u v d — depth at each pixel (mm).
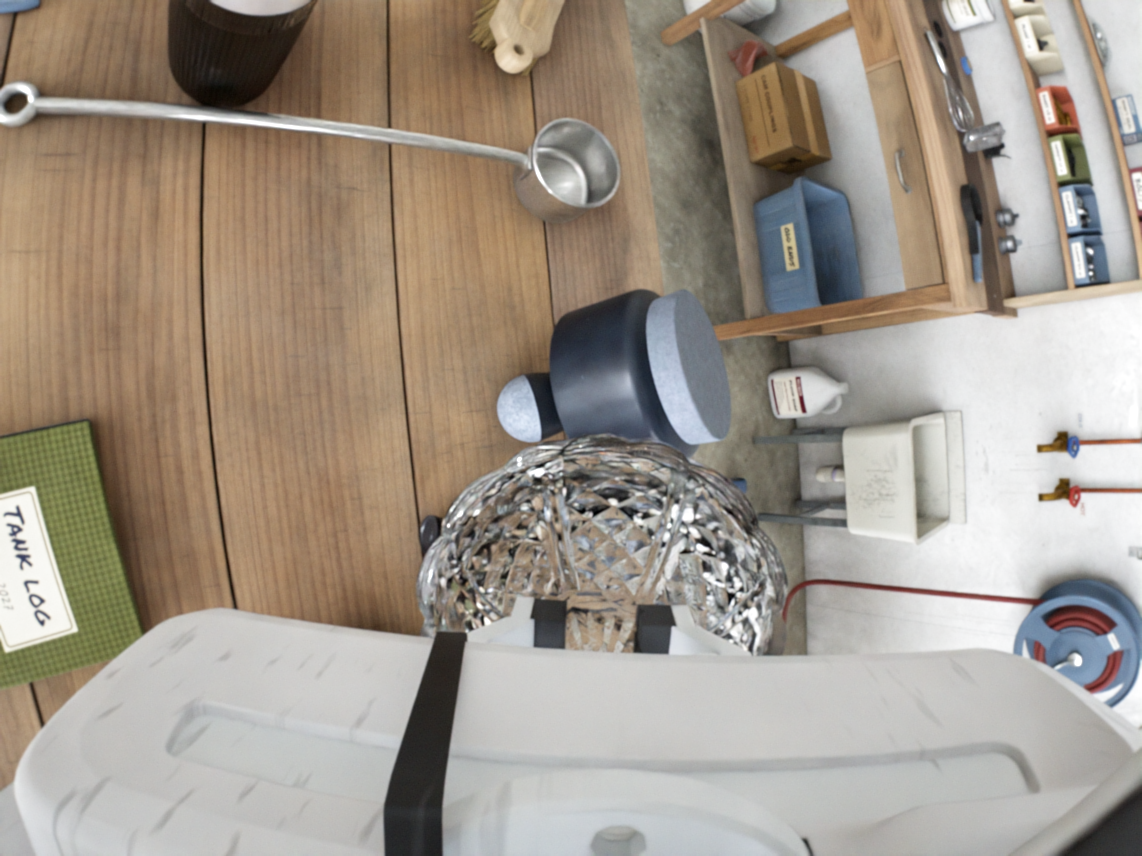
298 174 426
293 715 91
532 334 550
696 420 458
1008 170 1558
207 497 380
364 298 457
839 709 101
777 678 113
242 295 401
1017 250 1575
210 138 385
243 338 401
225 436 390
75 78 323
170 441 367
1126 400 1360
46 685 301
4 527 286
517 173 531
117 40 339
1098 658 1266
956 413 1772
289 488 416
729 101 1850
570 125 518
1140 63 1184
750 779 86
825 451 2197
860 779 84
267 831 64
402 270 477
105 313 343
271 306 413
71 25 317
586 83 606
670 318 456
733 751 90
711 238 2044
